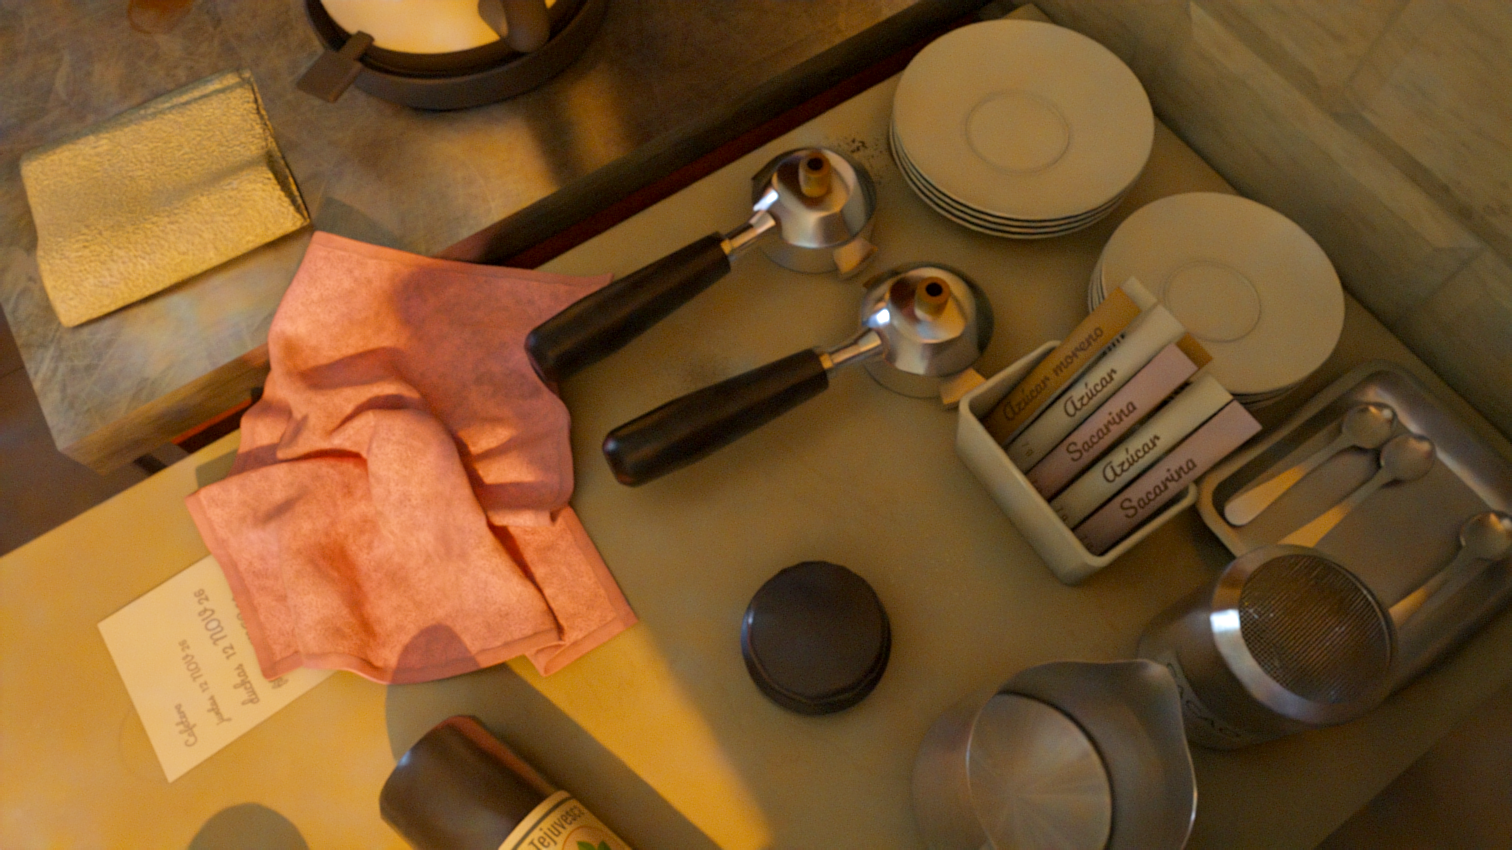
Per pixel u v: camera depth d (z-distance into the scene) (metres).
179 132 0.553
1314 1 0.466
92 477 1.450
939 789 0.375
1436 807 0.317
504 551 0.456
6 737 0.447
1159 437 0.435
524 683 0.453
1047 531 0.442
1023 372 0.469
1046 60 0.567
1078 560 0.429
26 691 0.455
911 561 0.474
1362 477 0.486
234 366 0.503
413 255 0.516
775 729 0.442
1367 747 0.435
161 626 0.466
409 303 0.528
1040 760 0.433
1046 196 0.524
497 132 0.558
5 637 0.466
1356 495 0.469
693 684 0.451
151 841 0.427
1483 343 0.484
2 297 0.517
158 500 0.494
